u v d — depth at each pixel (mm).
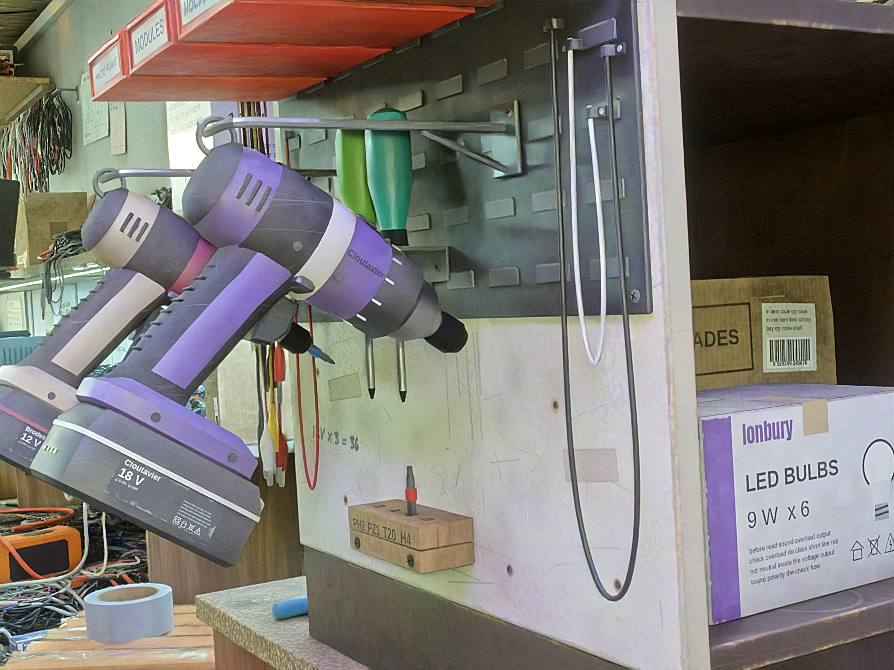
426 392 857
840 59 793
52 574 2282
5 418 802
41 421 814
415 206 845
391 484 914
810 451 729
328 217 675
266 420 1044
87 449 600
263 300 667
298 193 667
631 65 631
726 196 1254
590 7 658
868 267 1101
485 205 762
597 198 652
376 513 848
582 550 704
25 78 3859
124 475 607
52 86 3906
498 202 749
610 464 676
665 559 639
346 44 810
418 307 711
